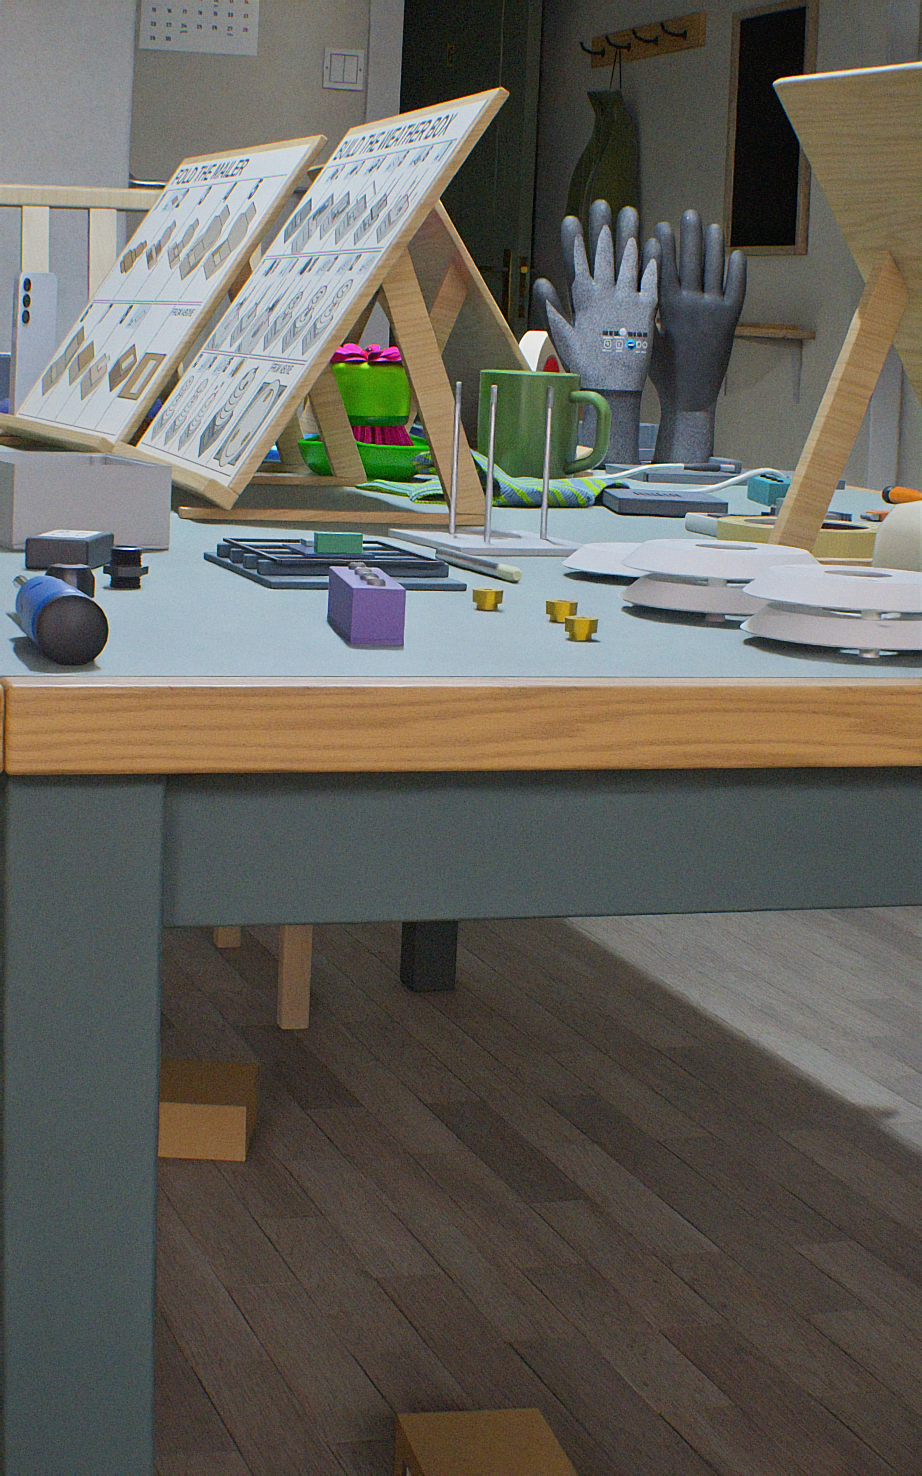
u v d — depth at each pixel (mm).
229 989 3428
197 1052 3126
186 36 5116
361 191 1857
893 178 1445
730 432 6608
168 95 5128
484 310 2271
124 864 962
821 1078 3135
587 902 1043
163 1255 2435
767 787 1061
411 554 1357
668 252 2519
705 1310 2359
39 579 1039
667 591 1219
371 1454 2017
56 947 959
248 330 1923
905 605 1093
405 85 8233
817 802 1069
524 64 7518
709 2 6699
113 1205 981
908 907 4118
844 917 4027
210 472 1732
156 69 5112
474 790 1021
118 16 4426
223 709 934
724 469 2352
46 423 2332
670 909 1055
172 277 2303
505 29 7619
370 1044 3200
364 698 950
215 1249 2459
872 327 1498
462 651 1061
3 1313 975
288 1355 2210
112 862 961
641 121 7153
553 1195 2666
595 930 3868
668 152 6974
